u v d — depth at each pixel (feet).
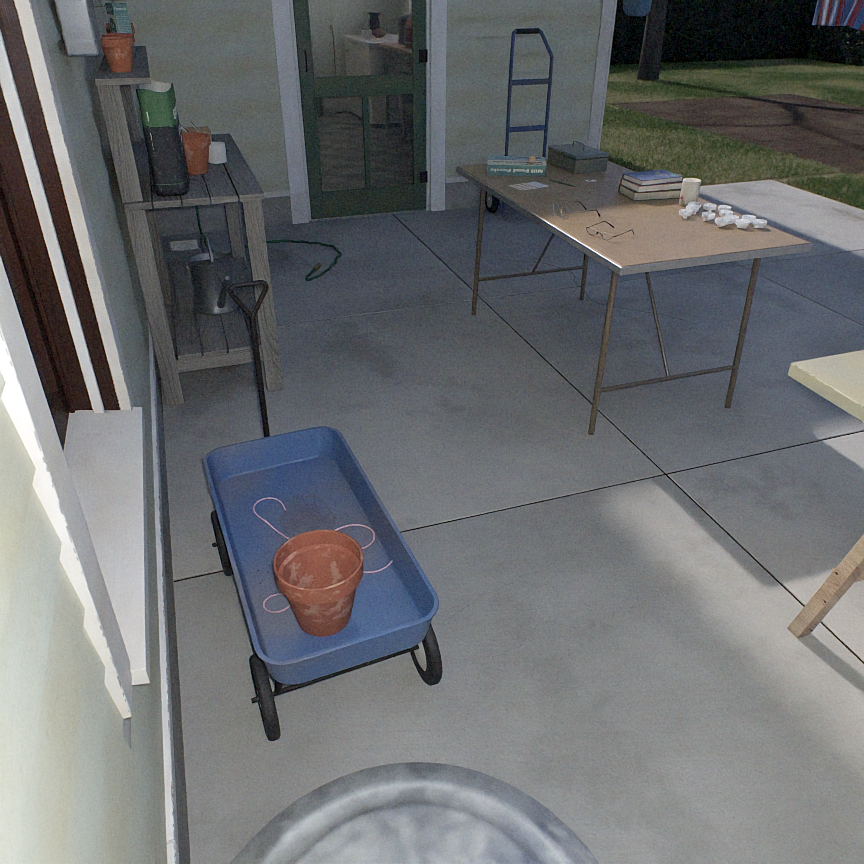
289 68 15.507
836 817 5.160
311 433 7.418
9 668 2.182
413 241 16.108
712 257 8.009
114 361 5.816
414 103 16.766
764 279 14.198
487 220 17.489
